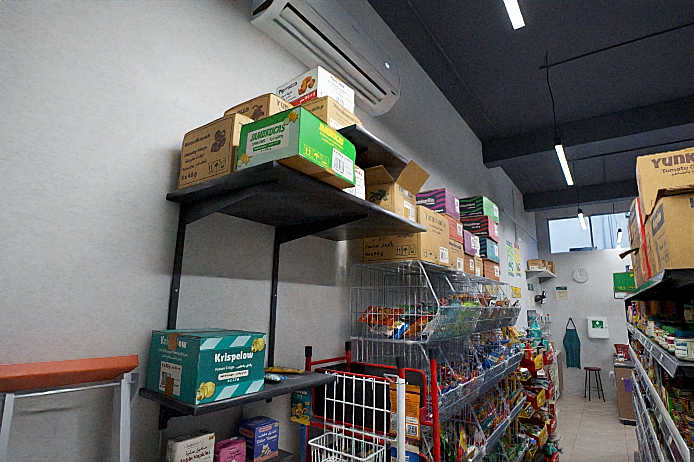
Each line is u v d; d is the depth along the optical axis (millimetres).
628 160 5554
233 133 1139
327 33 1891
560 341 7794
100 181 1133
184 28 1431
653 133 4001
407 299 2588
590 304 7586
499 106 4159
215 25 1557
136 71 1258
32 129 998
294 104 1635
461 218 3421
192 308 1348
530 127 4626
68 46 1088
